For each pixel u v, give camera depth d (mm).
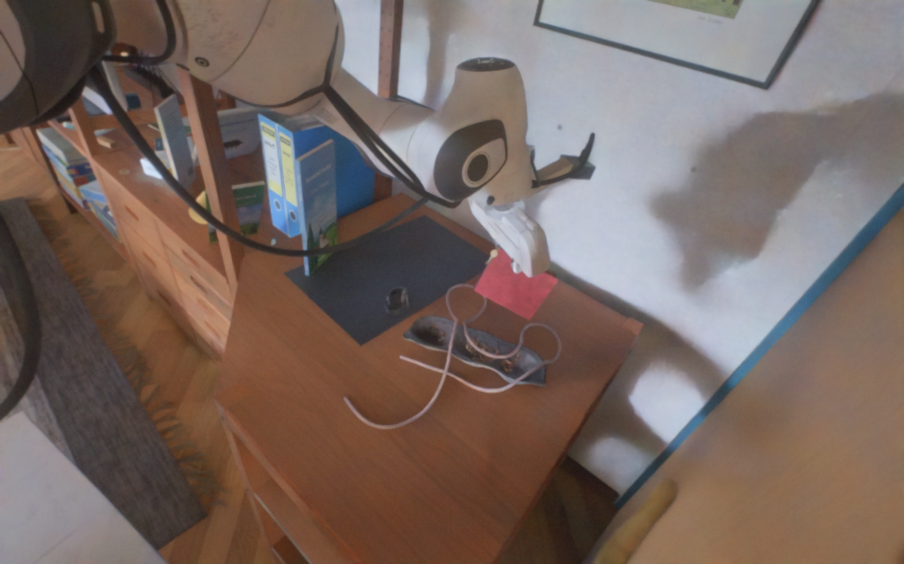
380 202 1214
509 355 778
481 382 770
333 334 806
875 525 176
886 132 642
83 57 203
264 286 879
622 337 921
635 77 822
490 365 760
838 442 263
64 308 1643
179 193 332
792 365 547
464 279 994
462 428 692
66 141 1780
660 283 965
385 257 1015
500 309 933
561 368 826
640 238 950
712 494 447
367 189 1242
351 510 572
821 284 765
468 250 1090
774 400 498
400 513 578
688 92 778
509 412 730
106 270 1840
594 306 991
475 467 644
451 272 1008
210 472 1264
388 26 977
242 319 802
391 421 683
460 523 579
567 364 836
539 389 778
